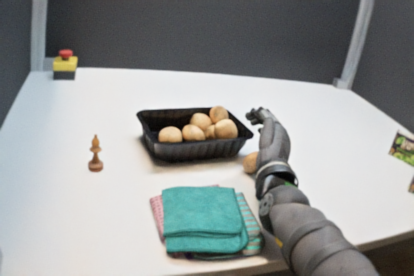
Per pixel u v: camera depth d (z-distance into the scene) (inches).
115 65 42.98
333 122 39.69
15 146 23.84
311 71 52.24
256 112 24.02
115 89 37.08
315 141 33.95
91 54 41.26
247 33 46.18
